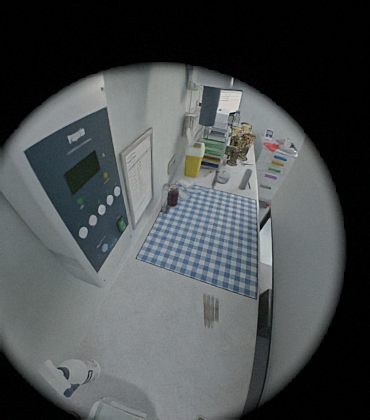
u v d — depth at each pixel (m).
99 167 0.242
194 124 0.948
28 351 0.306
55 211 0.191
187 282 0.670
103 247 0.322
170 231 0.827
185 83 0.758
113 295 0.636
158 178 0.836
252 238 0.805
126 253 0.714
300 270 0.529
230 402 0.433
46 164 0.158
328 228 0.429
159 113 0.596
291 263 0.599
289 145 1.627
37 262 0.289
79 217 0.235
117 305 0.614
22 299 0.273
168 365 0.502
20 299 0.268
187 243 0.784
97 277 0.342
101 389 0.456
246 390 0.450
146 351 0.526
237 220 0.876
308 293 0.450
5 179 0.157
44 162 0.155
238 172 1.170
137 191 0.620
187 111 0.948
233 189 1.041
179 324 0.577
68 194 0.202
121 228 0.366
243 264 0.719
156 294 0.640
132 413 0.361
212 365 0.500
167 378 0.480
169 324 0.577
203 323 0.579
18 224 0.233
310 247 0.506
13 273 0.244
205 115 0.549
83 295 0.477
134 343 0.540
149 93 0.471
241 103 1.734
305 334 0.397
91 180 0.235
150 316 0.593
